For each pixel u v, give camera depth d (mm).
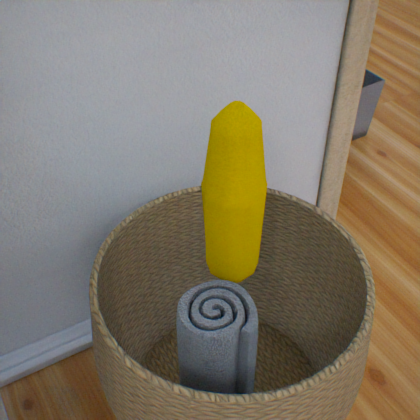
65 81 732
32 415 962
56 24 684
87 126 787
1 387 1001
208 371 698
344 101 1004
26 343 979
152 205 873
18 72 694
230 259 703
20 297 911
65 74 726
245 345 676
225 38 817
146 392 668
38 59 697
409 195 1379
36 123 746
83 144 801
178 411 659
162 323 1039
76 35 704
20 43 675
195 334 663
